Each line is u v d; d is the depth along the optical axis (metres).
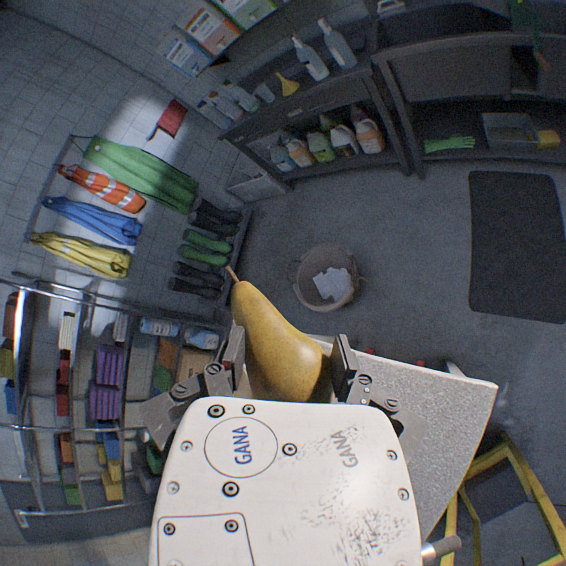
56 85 0.706
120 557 0.902
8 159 0.635
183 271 1.754
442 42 0.394
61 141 0.918
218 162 2.026
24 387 0.819
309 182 1.855
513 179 0.839
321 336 0.942
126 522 1.278
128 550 1.046
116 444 1.117
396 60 0.574
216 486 0.055
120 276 1.429
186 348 1.845
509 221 0.850
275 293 1.788
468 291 0.966
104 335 1.415
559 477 0.343
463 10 0.351
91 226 1.159
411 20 0.539
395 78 0.669
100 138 1.114
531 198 0.763
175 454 0.065
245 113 1.184
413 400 0.323
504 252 0.856
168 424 0.089
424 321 1.085
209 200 2.031
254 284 1.963
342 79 0.738
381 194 1.410
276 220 1.989
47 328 1.050
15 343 0.645
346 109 1.446
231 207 2.242
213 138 1.922
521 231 0.800
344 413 0.092
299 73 0.906
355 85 0.761
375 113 1.364
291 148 1.519
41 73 0.561
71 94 0.833
